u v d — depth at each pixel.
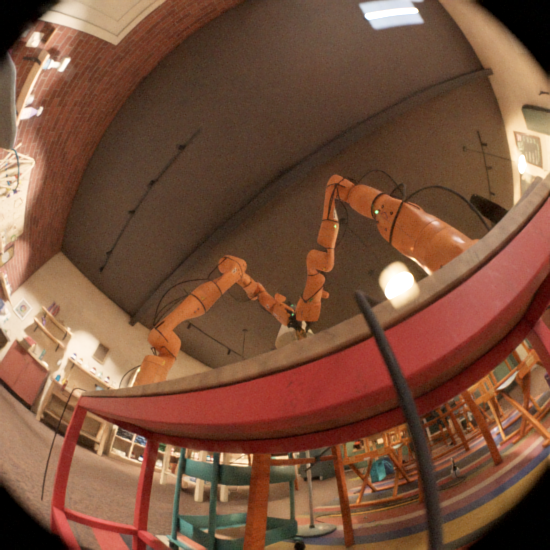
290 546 0.221
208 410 0.115
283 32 1.097
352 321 0.107
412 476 0.798
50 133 0.778
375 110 1.660
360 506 0.559
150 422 0.135
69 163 1.446
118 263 2.911
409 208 0.288
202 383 0.137
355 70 1.363
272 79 1.527
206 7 0.636
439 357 0.062
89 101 0.944
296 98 1.669
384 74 1.319
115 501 0.292
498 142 1.324
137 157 1.969
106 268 2.967
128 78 1.115
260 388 0.110
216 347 4.209
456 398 1.640
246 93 1.632
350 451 3.845
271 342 4.073
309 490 0.590
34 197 1.138
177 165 2.101
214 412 0.111
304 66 1.405
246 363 0.130
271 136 1.953
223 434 0.283
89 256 2.803
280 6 0.796
